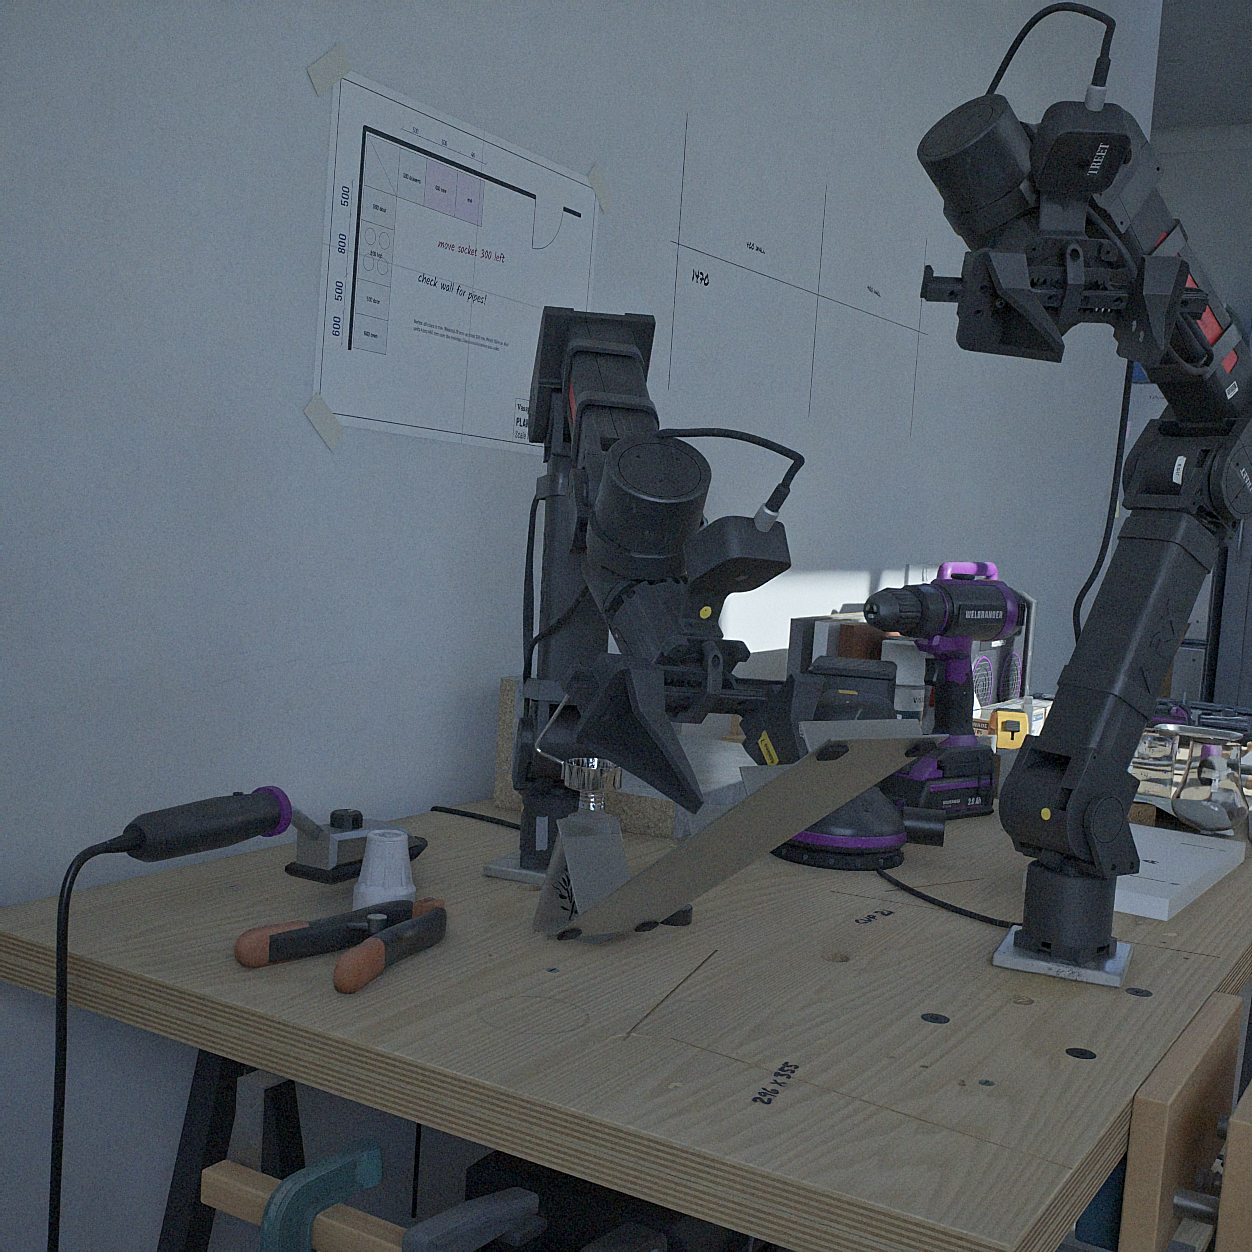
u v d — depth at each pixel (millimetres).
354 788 1389
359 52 1296
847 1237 697
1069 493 3332
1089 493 3475
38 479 1066
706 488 871
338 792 1370
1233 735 2271
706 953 1053
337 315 1305
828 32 2071
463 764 1528
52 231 1055
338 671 1354
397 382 1380
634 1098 790
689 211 1800
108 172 1090
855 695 1356
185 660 1199
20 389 1046
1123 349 905
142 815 954
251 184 1207
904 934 1135
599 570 908
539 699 1181
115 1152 1189
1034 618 2416
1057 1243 729
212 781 1237
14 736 1070
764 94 1931
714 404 1901
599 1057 844
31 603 1071
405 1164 1513
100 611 1123
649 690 818
